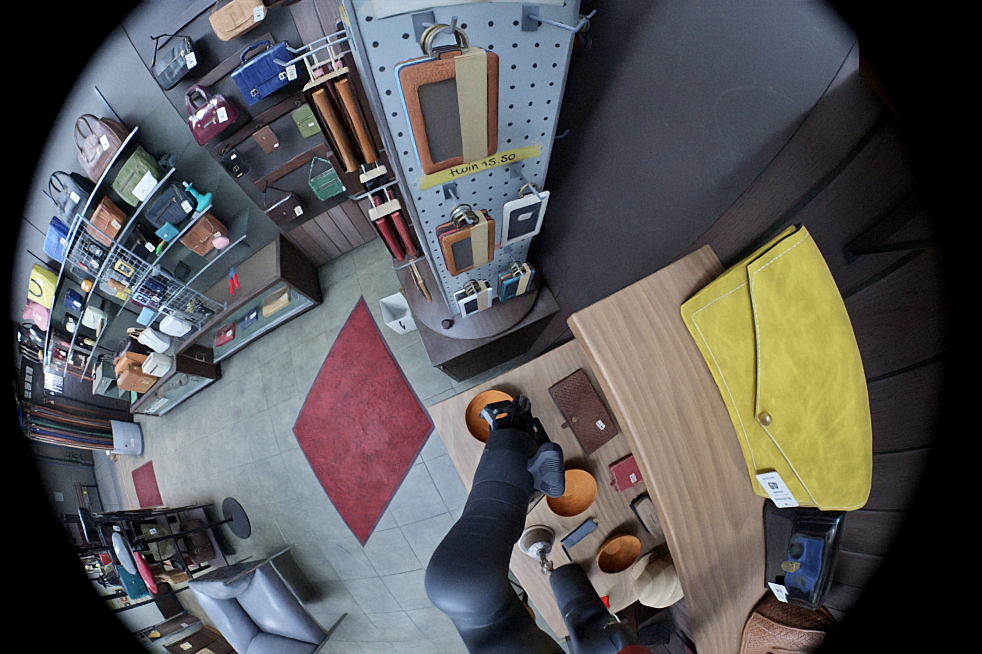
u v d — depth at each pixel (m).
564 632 0.359
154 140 0.325
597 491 0.516
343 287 1.676
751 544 0.121
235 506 1.109
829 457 0.059
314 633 0.564
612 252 0.446
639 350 0.205
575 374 0.589
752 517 0.136
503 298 0.608
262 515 1.133
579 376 0.587
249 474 1.233
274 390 1.446
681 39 0.113
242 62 0.359
